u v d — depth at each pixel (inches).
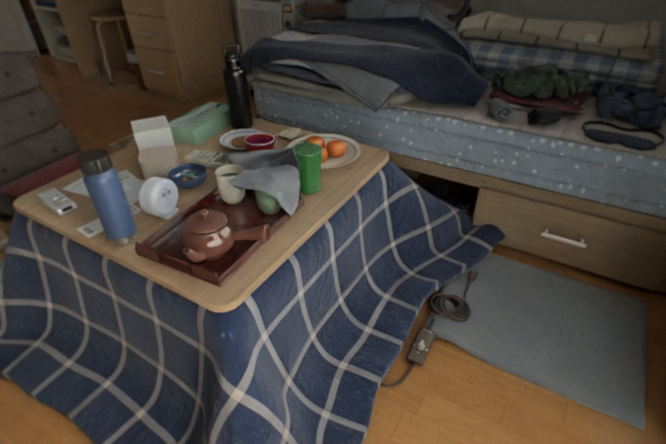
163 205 40.30
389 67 55.28
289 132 56.37
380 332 47.44
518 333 48.23
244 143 52.98
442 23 67.95
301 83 61.90
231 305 32.42
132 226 37.84
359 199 46.51
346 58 56.21
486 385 43.45
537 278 55.28
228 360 32.50
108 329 43.88
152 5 95.99
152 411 40.25
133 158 51.37
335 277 45.62
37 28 147.03
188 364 37.45
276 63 62.91
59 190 45.70
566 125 53.29
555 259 57.18
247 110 56.17
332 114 64.35
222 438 33.00
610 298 52.28
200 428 36.84
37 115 75.32
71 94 115.40
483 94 62.49
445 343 47.71
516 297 52.66
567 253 55.86
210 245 34.01
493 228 59.06
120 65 134.46
